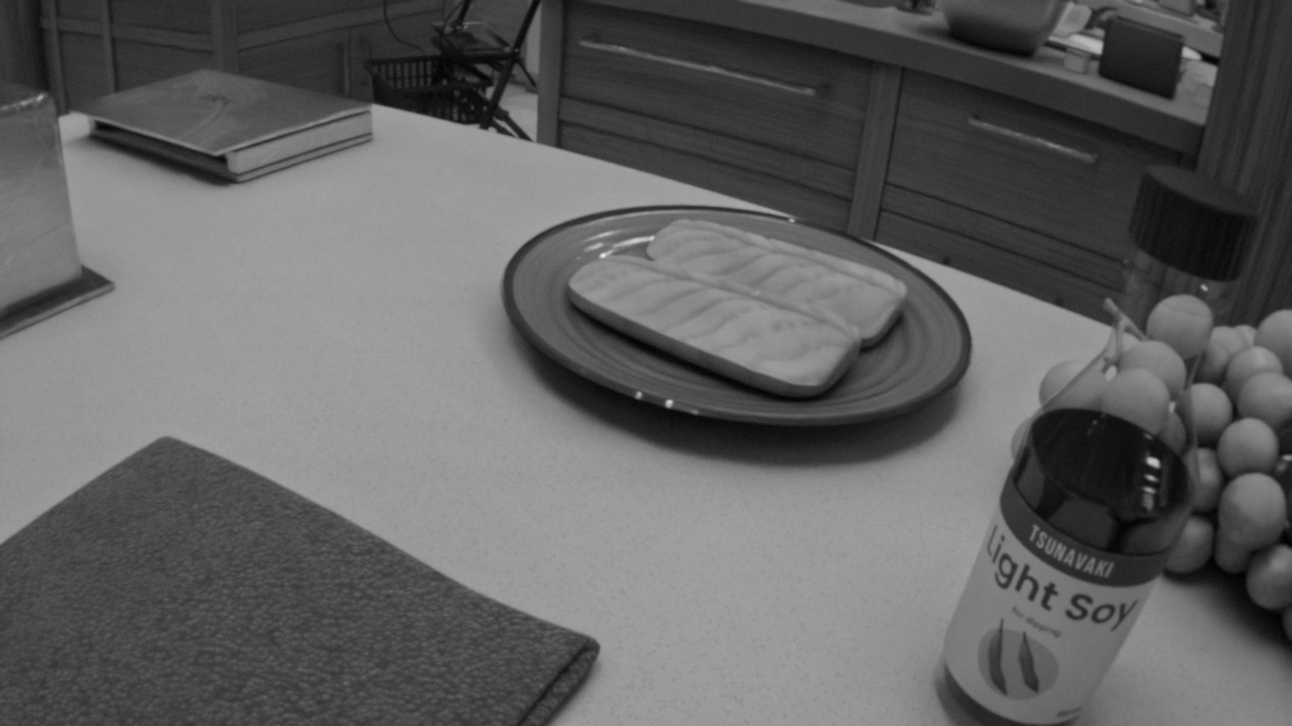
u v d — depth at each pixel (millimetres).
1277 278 979
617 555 301
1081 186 1279
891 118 1432
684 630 274
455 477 332
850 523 317
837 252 478
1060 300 1368
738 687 255
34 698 218
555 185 584
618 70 1727
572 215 542
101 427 347
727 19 1513
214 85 693
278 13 2480
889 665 261
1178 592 284
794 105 1543
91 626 242
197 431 348
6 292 409
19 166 391
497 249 497
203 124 600
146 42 2613
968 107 1344
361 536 284
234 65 2421
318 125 611
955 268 1471
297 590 262
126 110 638
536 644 252
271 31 2476
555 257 454
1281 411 263
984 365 416
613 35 1699
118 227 517
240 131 584
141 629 243
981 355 424
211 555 272
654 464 343
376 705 231
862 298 409
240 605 255
